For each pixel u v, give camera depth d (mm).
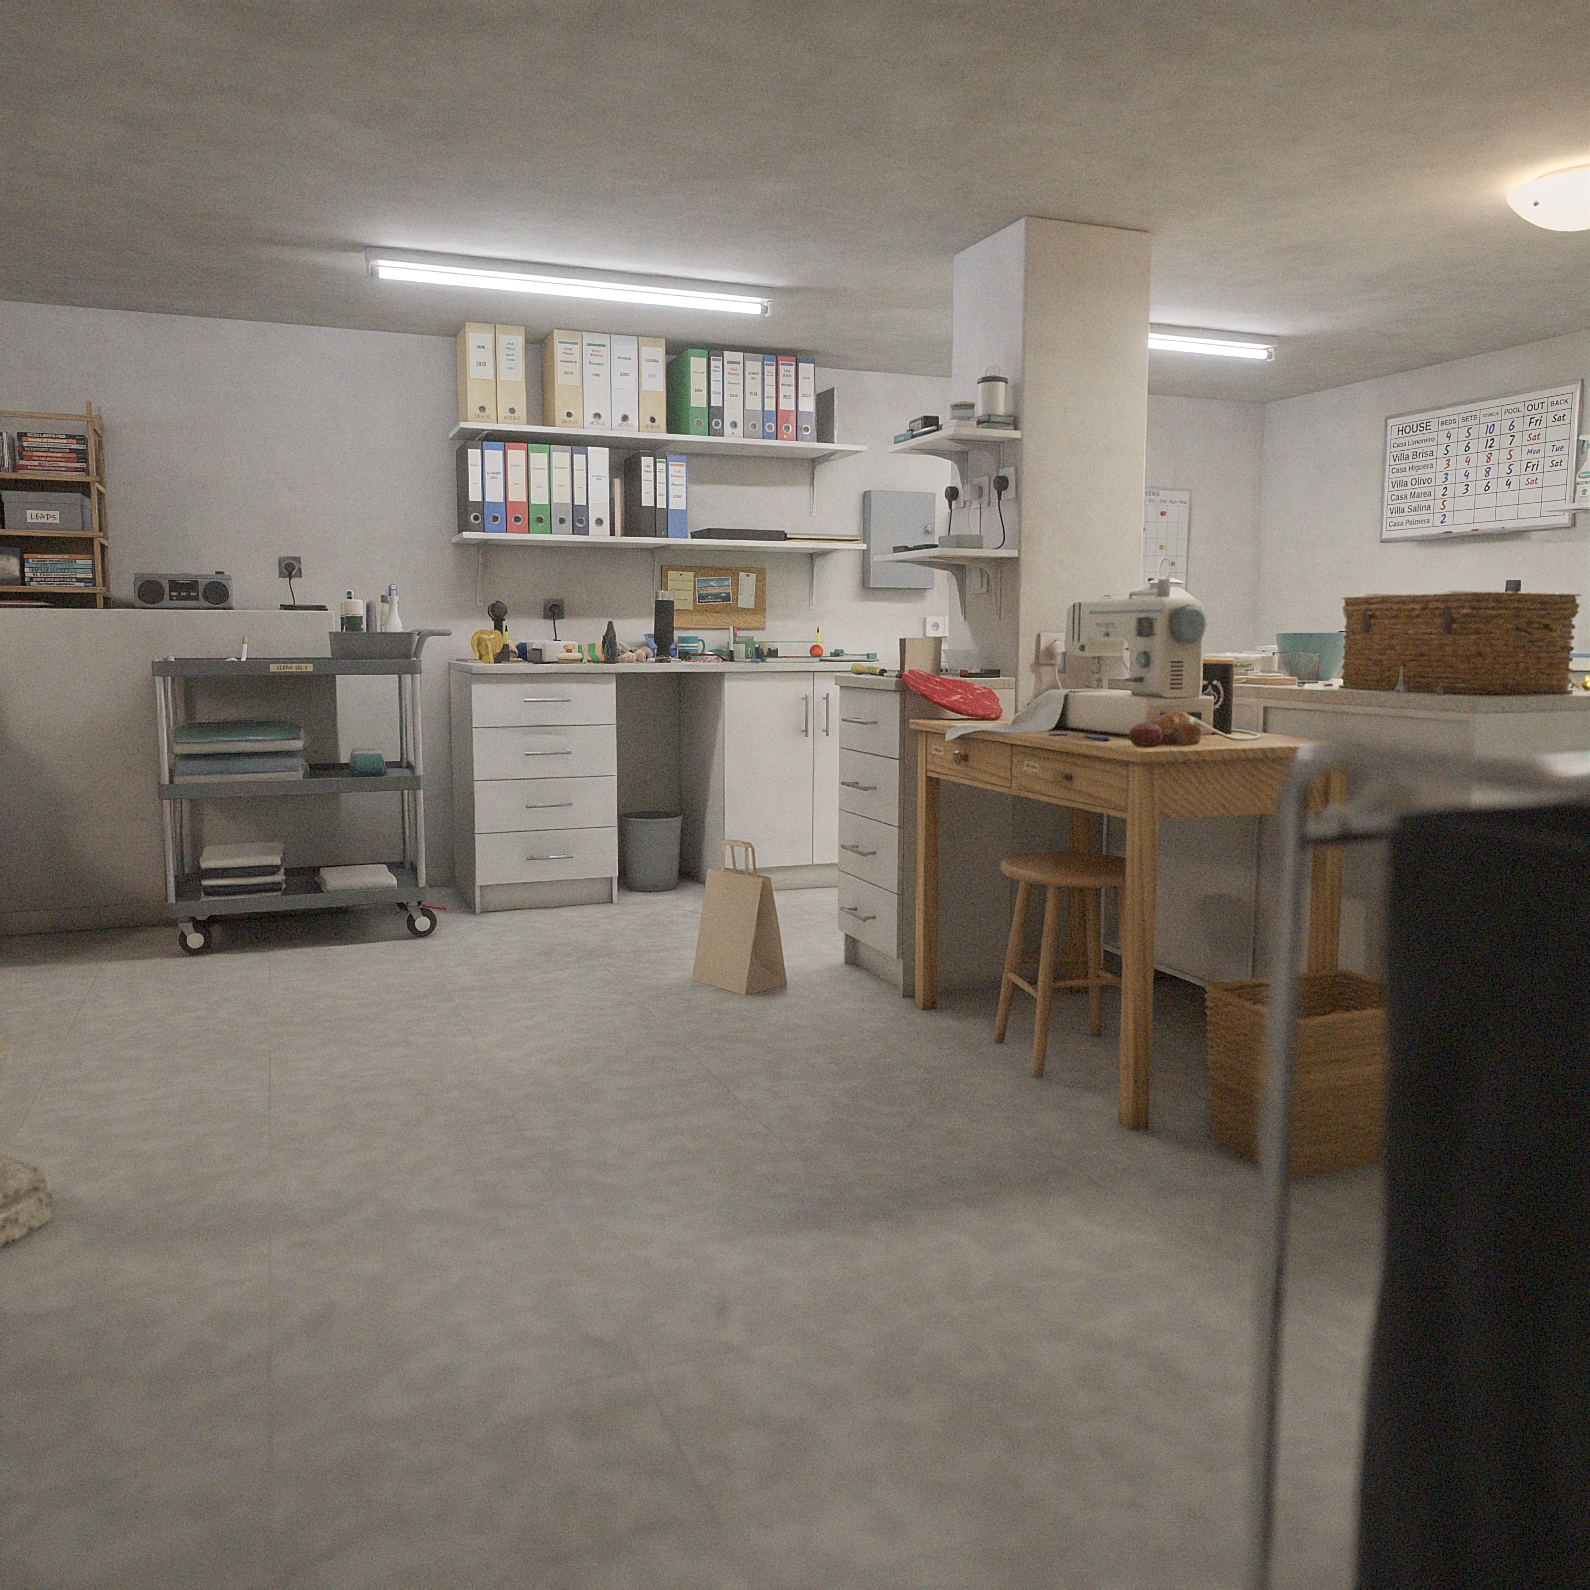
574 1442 1599
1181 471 6143
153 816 4388
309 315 4580
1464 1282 818
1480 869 792
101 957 3979
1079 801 2732
